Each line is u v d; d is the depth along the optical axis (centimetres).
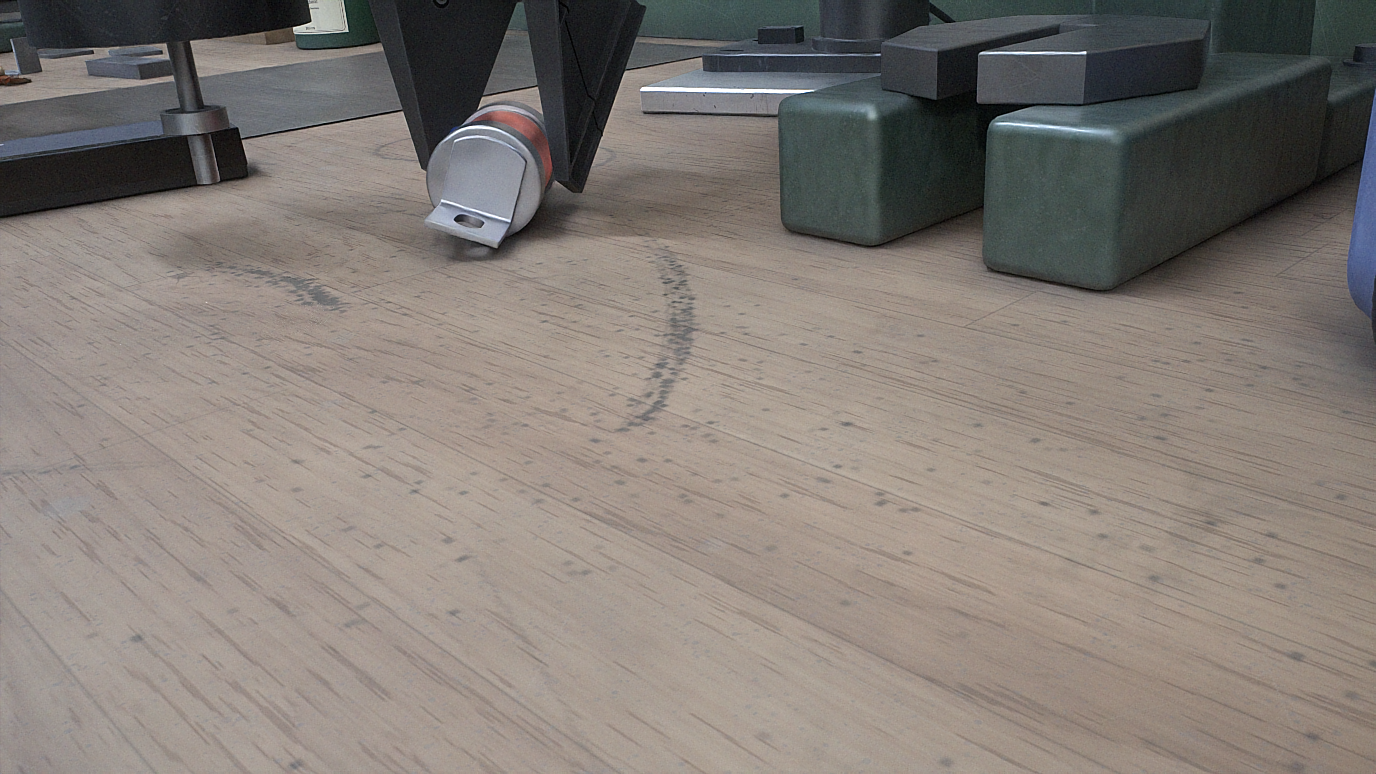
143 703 17.0
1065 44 33.5
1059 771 14.7
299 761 15.7
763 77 63.5
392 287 35.7
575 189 40.2
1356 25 61.3
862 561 19.5
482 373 28.6
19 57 99.7
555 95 38.2
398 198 47.2
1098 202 30.4
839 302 32.0
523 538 20.9
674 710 16.2
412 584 19.7
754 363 28.2
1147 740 15.1
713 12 93.5
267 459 24.6
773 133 55.6
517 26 112.2
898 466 22.7
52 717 16.9
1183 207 33.0
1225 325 28.7
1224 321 29.0
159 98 79.6
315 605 19.2
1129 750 14.9
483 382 28.0
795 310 31.6
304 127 64.8
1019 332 29.1
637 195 45.3
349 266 38.2
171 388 28.8
